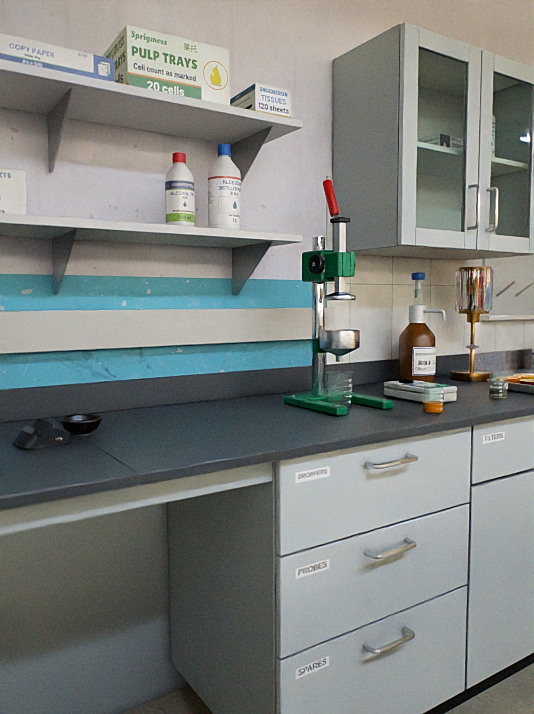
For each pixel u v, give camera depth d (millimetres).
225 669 1427
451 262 2293
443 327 2295
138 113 1448
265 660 1267
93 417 1344
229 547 1376
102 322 1521
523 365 2573
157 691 1706
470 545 1540
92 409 1551
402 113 1678
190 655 1595
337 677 1313
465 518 1518
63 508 975
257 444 1199
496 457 1571
